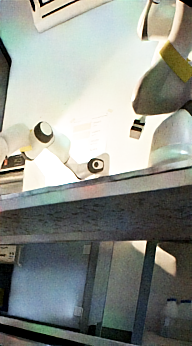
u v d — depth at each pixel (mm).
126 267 1592
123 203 667
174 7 760
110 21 1681
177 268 1445
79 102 1782
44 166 1917
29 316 1262
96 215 788
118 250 1620
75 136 1789
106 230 932
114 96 1655
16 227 1068
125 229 888
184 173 467
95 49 1731
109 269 1578
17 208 726
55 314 1189
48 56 1922
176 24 552
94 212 764
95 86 1724
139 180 517
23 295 1284
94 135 1718
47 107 1915
